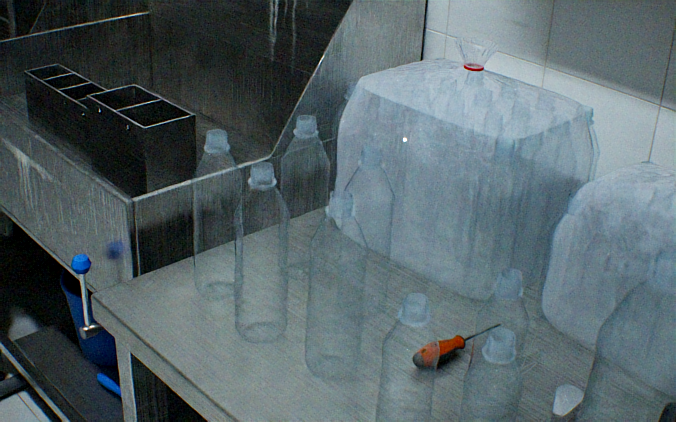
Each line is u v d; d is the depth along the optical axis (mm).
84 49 2036
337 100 1414
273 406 950
